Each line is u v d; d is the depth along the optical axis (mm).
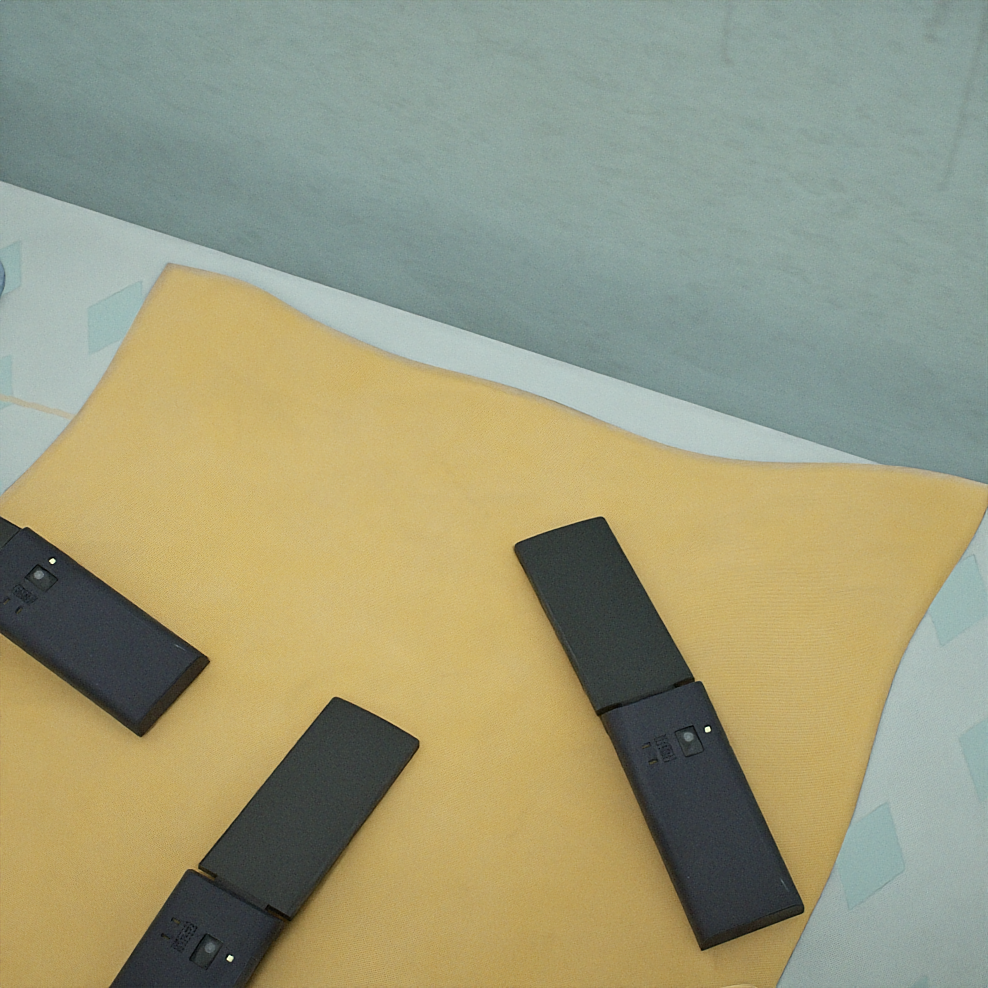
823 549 711
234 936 608
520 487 729
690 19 661
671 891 635
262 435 745
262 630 695
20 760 667
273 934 612
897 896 634
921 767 660
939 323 730
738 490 727
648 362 823
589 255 783
